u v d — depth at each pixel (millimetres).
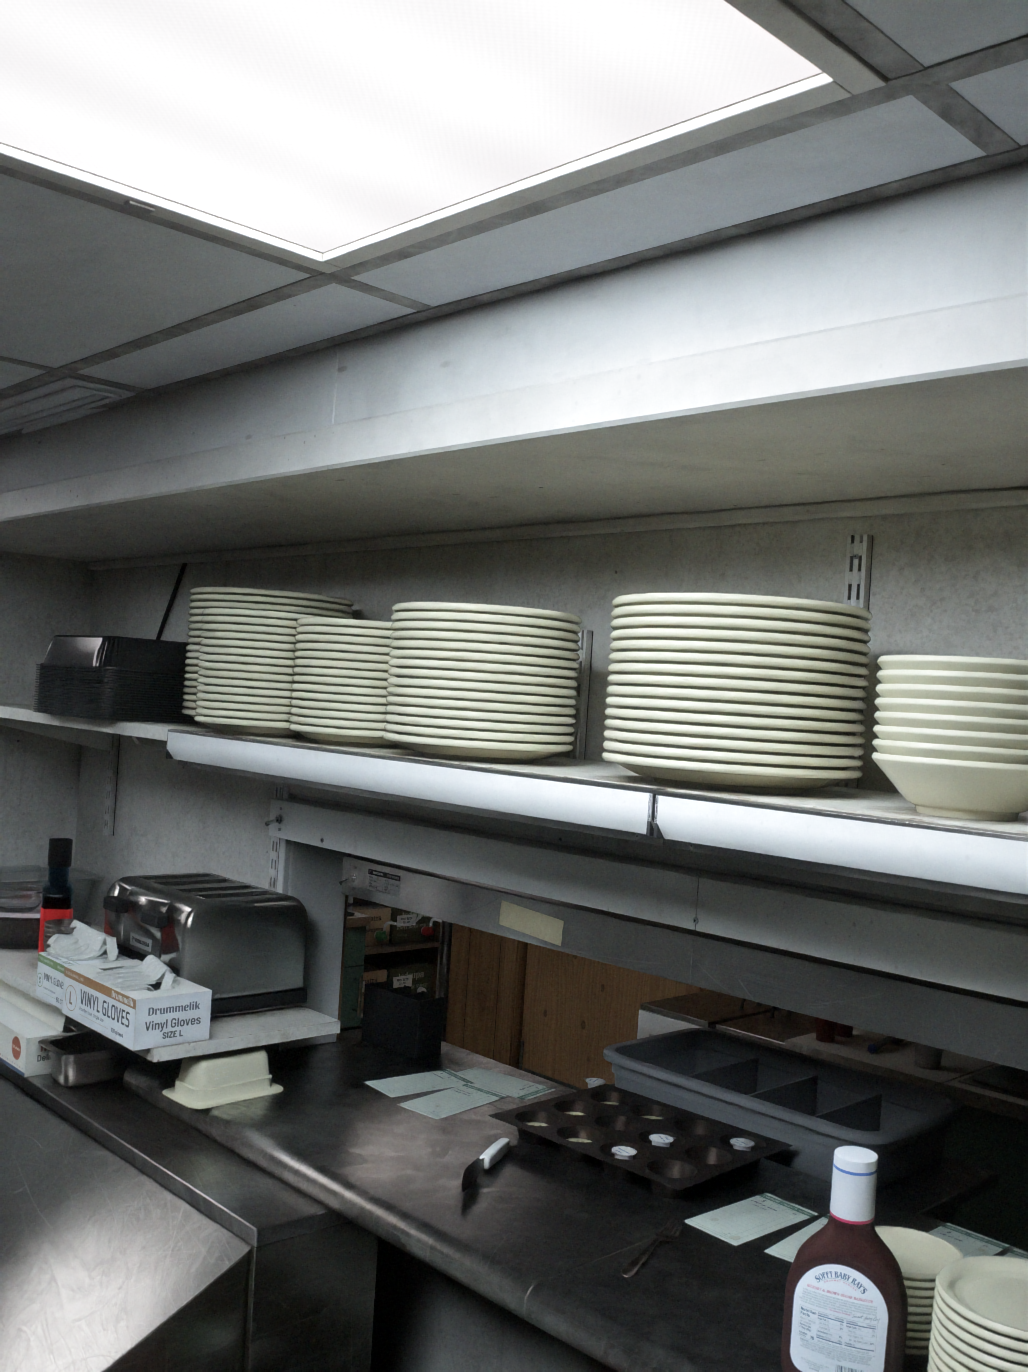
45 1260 1642
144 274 1210
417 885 1992
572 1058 5248
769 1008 4154
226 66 799
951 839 937
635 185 936
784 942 1396
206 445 1621
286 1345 1583
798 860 1056
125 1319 1495
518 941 5460
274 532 2068
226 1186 1675
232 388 1582
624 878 1571
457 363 1265
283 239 1109
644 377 1071
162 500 1736
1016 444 1085
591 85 795
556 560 1767
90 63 803
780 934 1401
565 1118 1837
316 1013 2082
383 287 1214
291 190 998
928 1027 1355
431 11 719
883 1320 1124
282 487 1596
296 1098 1942
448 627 1395
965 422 1021
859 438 1107
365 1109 1913
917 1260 1280
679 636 1154
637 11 705
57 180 981
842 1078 2042
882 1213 1623
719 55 747
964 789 989
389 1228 1531
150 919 1985
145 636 2634
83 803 2804
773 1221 1577
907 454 1158
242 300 1282
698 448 1197
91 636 2023
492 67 780
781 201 943
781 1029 3878
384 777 1436
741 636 1131
